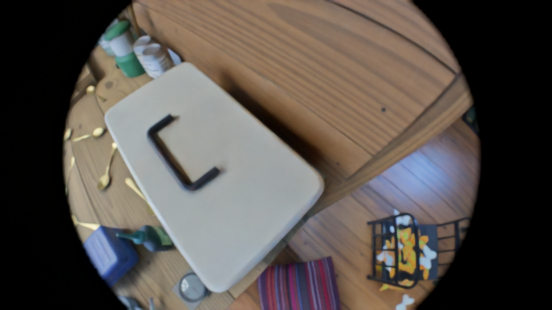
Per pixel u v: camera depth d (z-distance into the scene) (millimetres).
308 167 243
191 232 204
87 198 389
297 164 244
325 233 1066
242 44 278
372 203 1147
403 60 136
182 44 450
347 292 925
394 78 152
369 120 205
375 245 969
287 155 250
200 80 311
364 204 1144
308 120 290
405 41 125
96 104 523
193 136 261
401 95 158
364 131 222
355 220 1100
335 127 259
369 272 968
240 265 191
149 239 299
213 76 448
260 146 255
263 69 285
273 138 262
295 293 843
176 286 323
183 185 218
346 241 1046
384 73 156
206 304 312
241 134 264
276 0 181
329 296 844
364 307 886
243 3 215
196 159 245
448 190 1185
